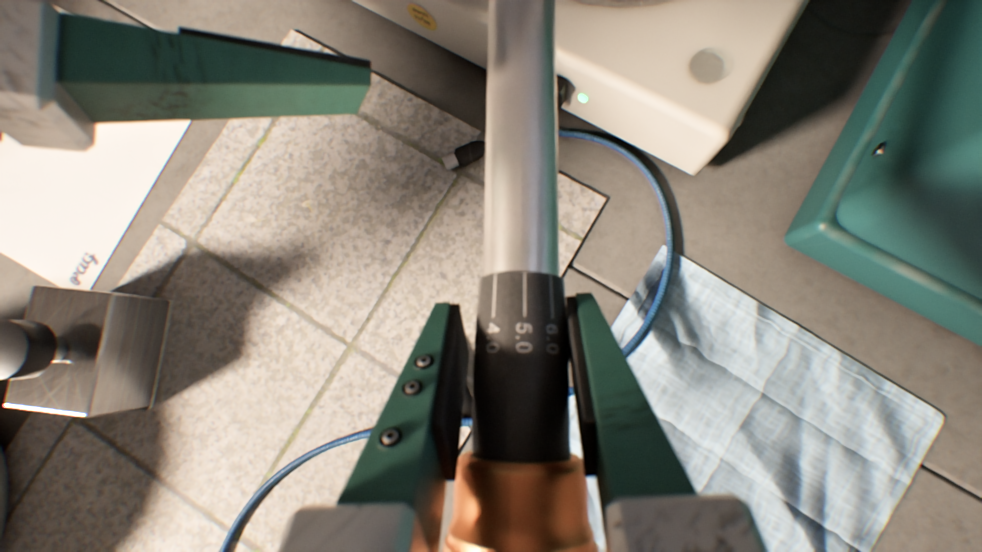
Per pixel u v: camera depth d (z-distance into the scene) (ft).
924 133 0.583
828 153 0.857
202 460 0.908
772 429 0.833
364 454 0.252
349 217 0.956
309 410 0.905
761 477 0.824
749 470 0.827
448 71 0.992
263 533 0.878
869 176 0.658
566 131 0.935
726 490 0.824
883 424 0.820
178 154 1.016
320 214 0.962
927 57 0.692
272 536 0.876
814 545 0.801
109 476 0.919
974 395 0.817
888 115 0.708
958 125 0.525
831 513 0.806
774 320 0.860
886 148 0.656
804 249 0.819
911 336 0.840
